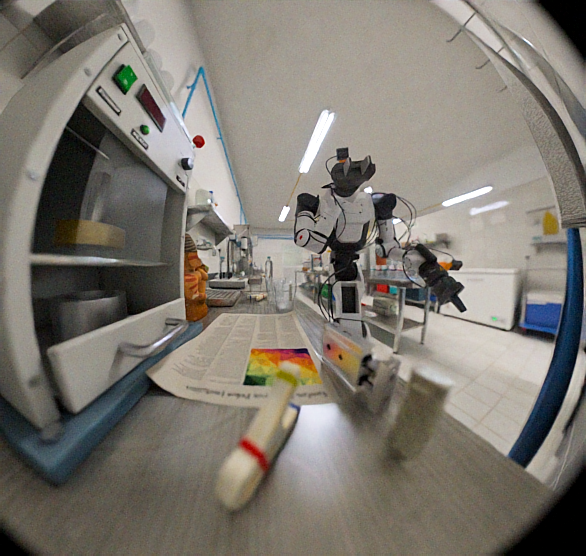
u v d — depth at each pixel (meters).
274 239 6.480
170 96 0.150
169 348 0.158
